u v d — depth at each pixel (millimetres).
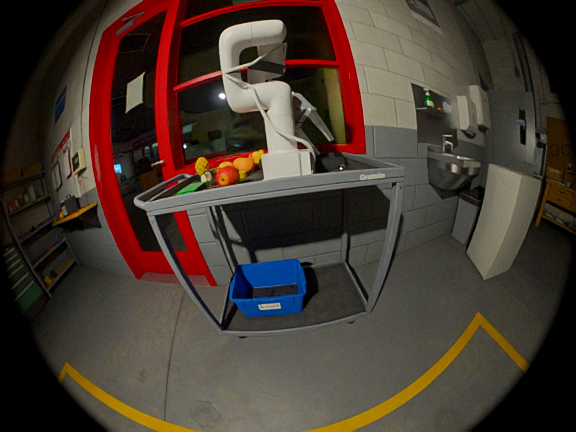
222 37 240
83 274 854
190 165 925
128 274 1094
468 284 615
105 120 656
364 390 342
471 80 618
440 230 1224
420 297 757
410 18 446
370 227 1084
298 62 736
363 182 401
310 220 1018
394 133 862
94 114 533
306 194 958
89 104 445
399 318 683
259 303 667
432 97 756
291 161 404
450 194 1084
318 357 593
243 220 980
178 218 1056
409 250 1224
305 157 402
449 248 1051
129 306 762
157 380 302
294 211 988
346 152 794
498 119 763
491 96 703
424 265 1003
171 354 519
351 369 482
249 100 369
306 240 1067
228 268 973
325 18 610
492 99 712
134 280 1078
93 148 625
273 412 292
